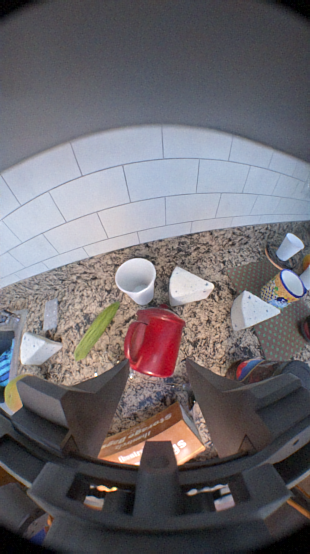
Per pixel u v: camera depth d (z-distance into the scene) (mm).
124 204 220
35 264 262
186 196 233
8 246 189
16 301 347
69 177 148
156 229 290
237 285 315
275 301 230
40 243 222
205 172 193
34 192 140
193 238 326
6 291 283
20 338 254
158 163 170
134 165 165
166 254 355
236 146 148
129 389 195
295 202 276
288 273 226
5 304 339
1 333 285
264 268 338
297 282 207
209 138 139
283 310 244
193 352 234
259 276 323
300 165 160
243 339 231
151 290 268
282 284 205
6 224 153
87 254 295
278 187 226
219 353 223
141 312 207
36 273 287
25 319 298
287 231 405
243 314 210
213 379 53
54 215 189
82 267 311
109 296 339
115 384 61
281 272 219
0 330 264
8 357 234
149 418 153
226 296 305
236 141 140
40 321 296
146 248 317
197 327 267
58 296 350
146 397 184
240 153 159
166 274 368
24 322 291
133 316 299
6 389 102
